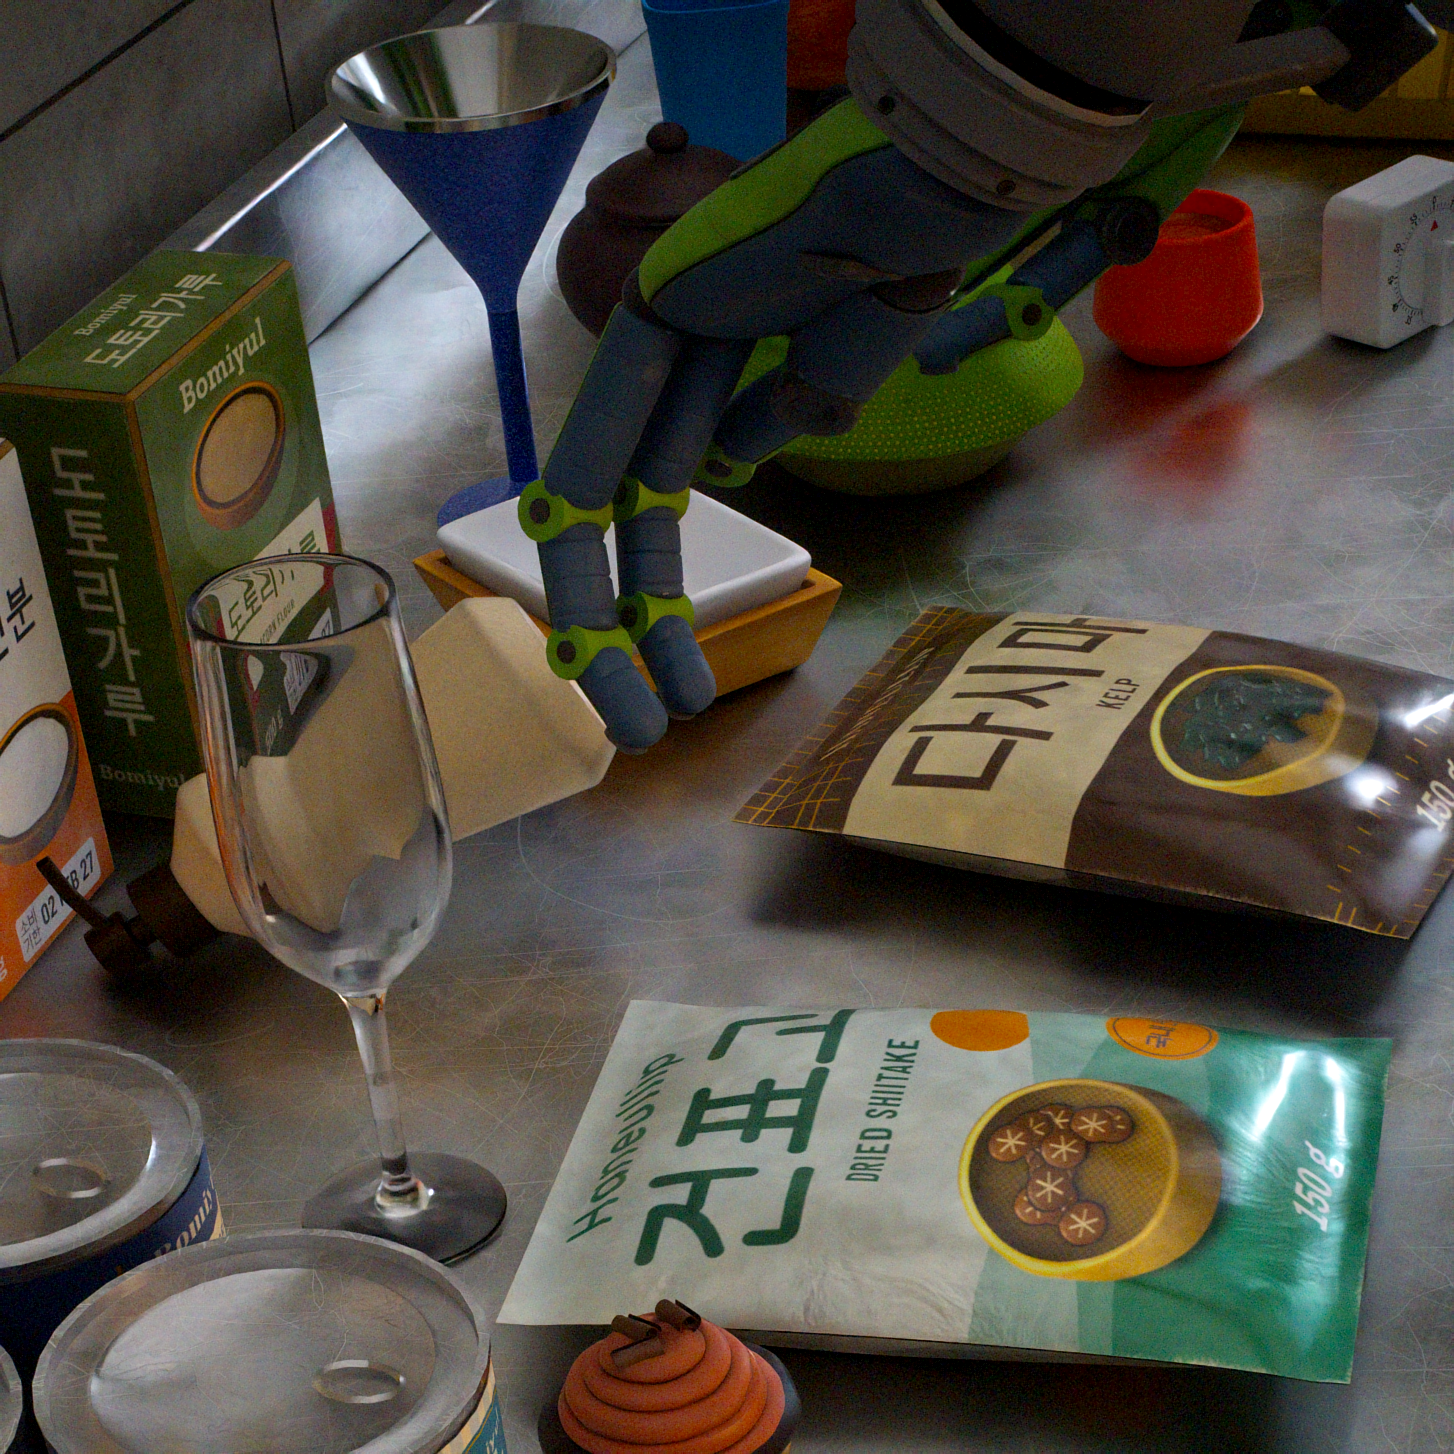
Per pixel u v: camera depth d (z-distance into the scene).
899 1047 1.017
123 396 1.126
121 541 1.162
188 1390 0.815
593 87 1.265
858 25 0.745
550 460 0.864
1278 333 1.489
